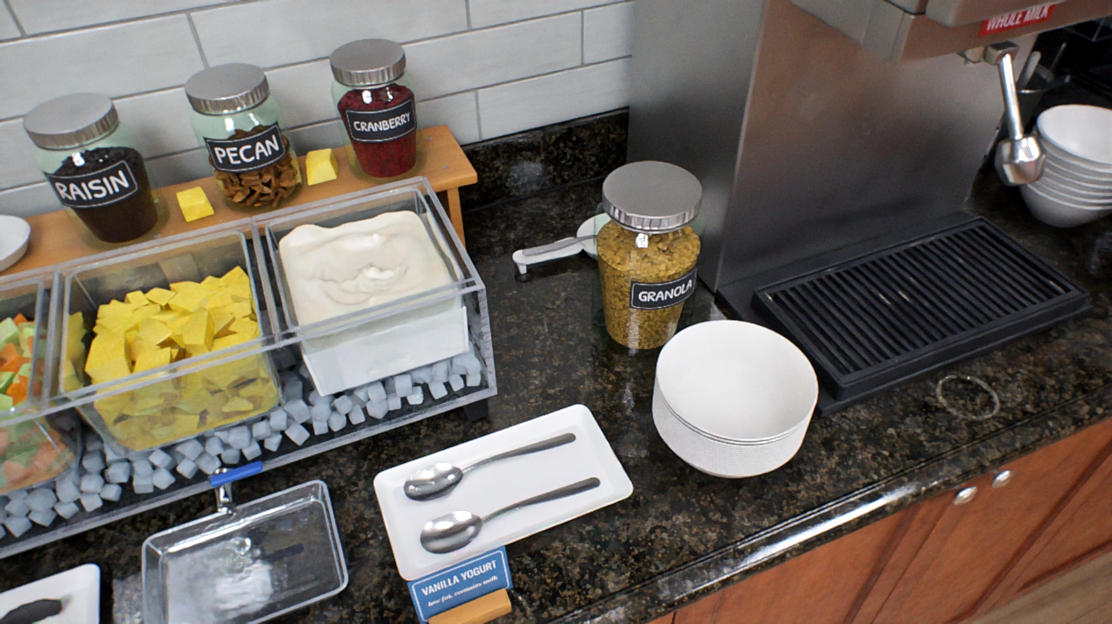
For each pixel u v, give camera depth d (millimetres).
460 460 773
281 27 838
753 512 730
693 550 702
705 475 761
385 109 794
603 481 753
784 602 924
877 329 851
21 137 806
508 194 1097
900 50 565
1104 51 1307
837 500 737
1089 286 952
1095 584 1613
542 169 1092
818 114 815
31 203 855
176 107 849
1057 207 997
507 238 1043
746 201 861
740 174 828
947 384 841
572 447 784
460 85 969
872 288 900
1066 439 949
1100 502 1255
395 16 880
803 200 900
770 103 777
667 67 896
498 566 648
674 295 807
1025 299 911
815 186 892
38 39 755
